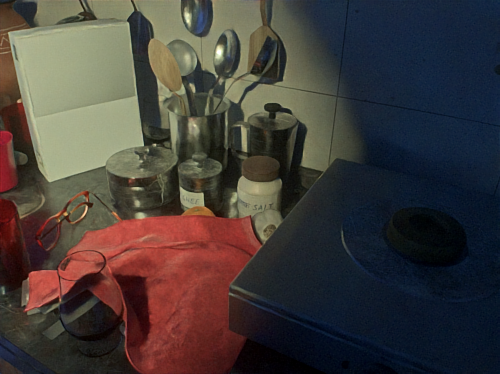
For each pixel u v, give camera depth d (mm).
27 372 516
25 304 525
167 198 762
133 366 458
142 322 517
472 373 364
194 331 505
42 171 844
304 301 436
